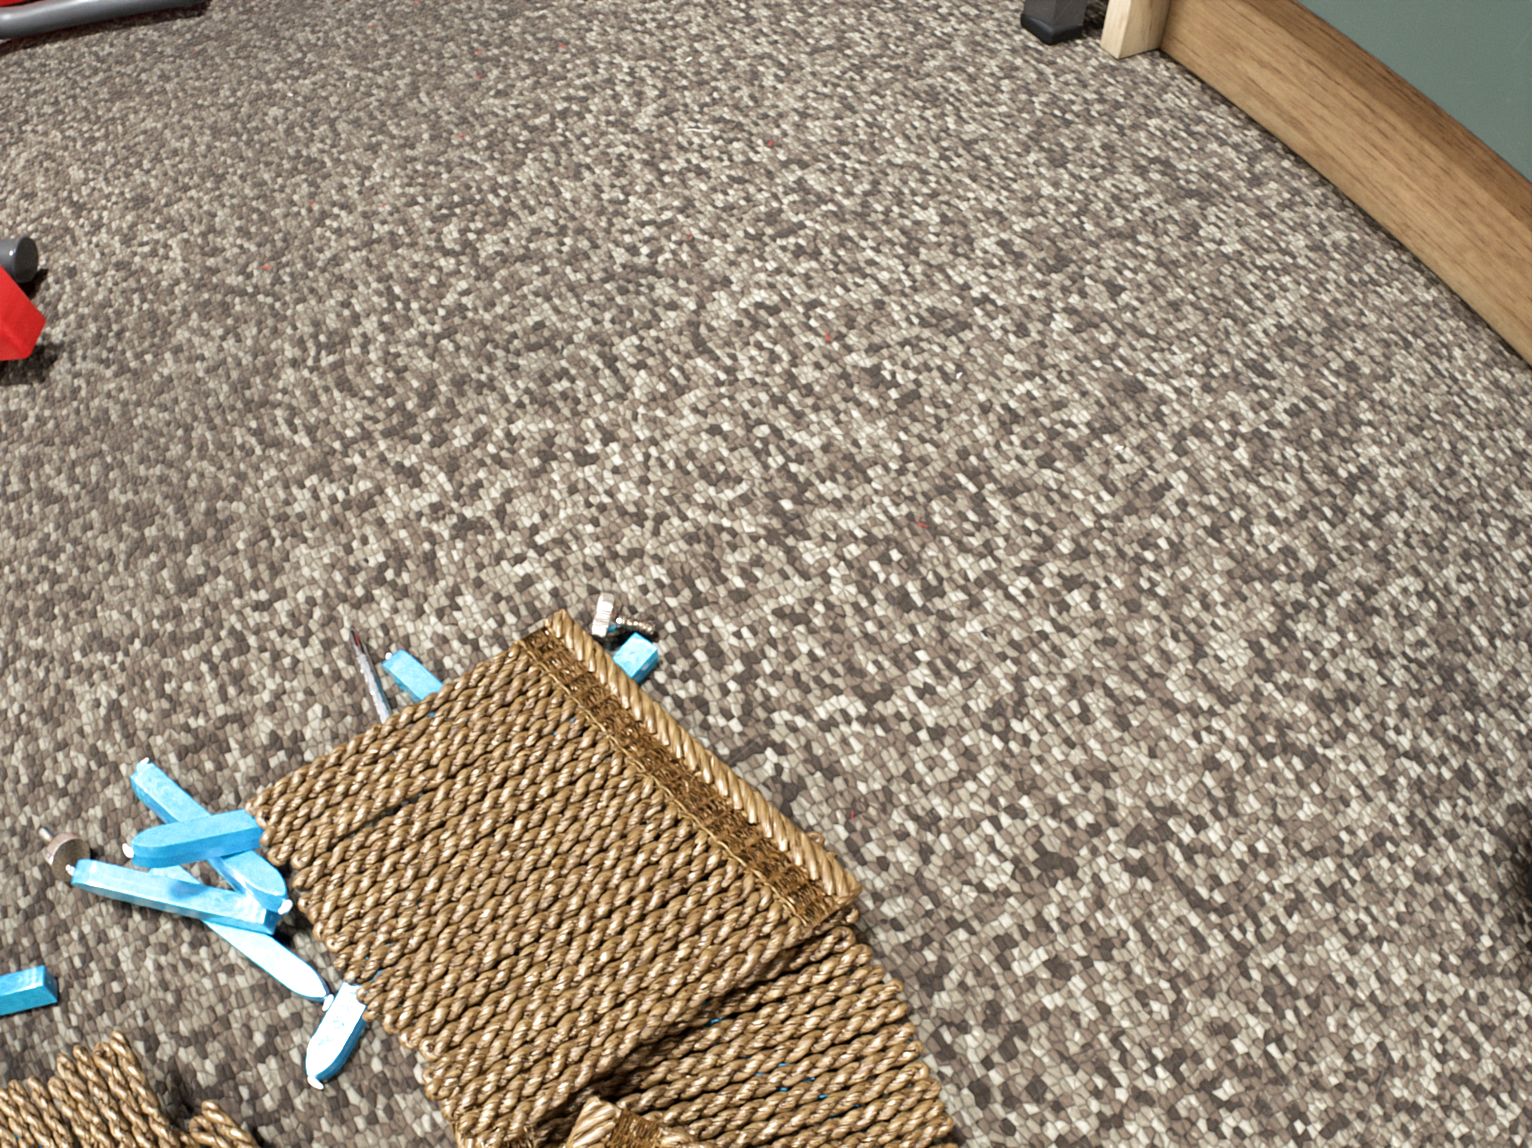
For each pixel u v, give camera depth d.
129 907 0.411
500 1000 0.351
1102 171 0.652
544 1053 0.339
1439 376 0.572
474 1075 0.331
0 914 0.405
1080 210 0.631
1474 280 0.592
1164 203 0.638
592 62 0.705
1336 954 0.407
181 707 0.461
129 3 0.743
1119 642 0.483
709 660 0.478
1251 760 0.453
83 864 0.399
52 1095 0.366
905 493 0.523
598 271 0.598
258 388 0.556
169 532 0.509
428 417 0.545
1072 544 0.509
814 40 0.720
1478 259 0.582
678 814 0.407
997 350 0.571
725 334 0.574
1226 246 0.620
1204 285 0.601
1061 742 0.459
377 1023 0.394
